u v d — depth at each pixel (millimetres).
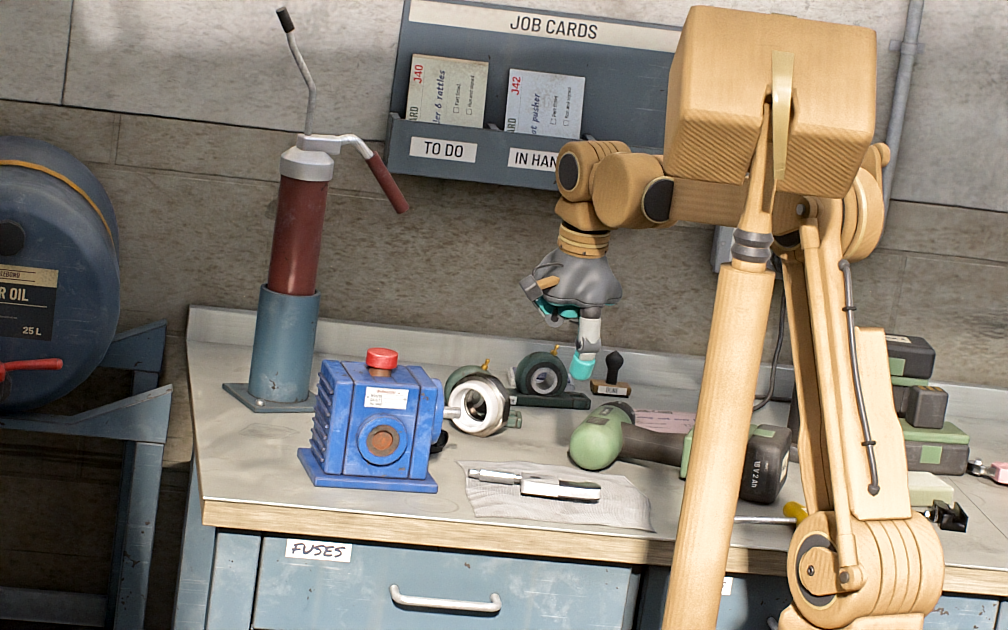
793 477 3557
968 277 3969
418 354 3858
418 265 3851
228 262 3812
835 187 2608
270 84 3760
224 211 3794
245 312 3815
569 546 3219
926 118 3901
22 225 3334
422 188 3825
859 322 3963
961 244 3955
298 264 3498
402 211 3572
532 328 3897
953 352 3994
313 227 3493
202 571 3818
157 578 3911
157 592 3916
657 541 3232
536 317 3894
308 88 3471
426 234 3842
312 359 3554
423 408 3251
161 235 3790
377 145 3801
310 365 3548
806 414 2791
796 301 2806
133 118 3745
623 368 3905
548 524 3217
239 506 3151
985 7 3873
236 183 3787
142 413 3437
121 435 3441
